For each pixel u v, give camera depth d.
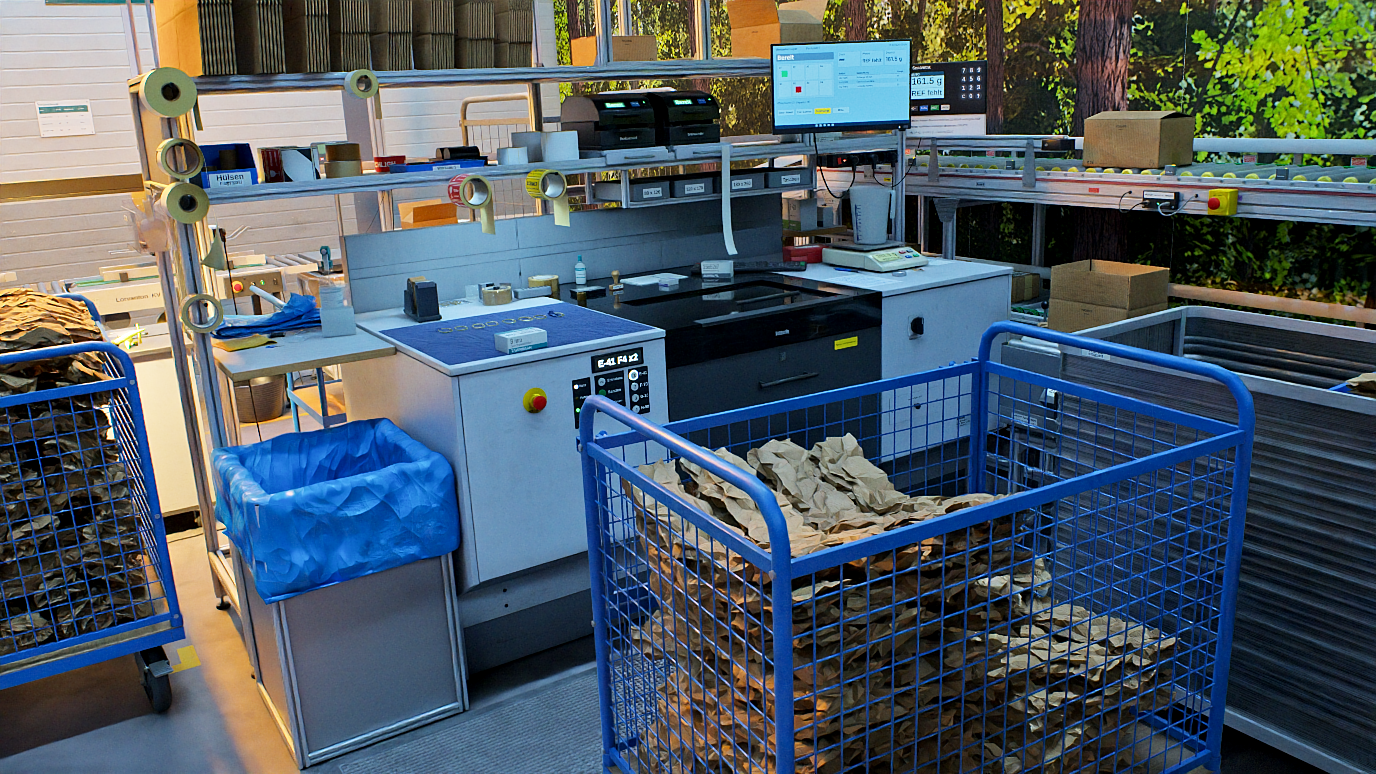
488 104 7.934
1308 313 3.656
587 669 3.168
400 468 2.709
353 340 3.148
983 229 4.943
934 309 3.659
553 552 2.981
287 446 3.012
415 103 7.625
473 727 2.875
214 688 3.145
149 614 2.953
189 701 3.078
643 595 2.203
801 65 3.695
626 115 3.567
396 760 2.742
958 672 1.792
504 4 3.269
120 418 3.459
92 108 6.501
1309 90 3.613
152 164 3.183
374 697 2.815
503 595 3.119
